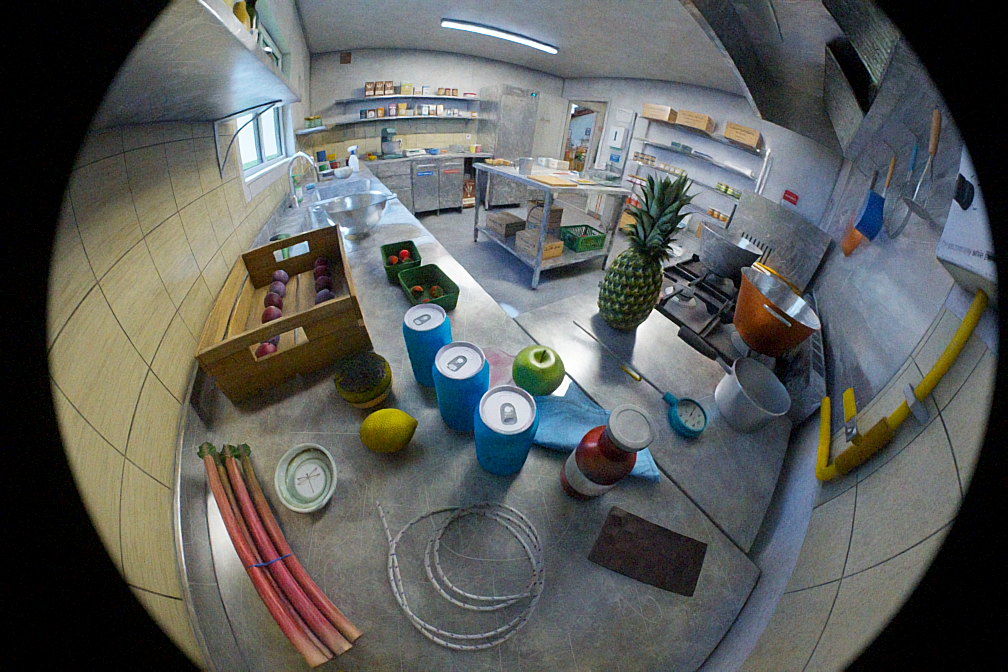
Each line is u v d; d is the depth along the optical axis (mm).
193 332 256
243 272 429
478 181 2505
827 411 278
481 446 254
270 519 167
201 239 302
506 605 173
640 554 219
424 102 2859
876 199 287
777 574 140
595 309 603
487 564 211
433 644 127
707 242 902
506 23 1598
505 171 2088
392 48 2070
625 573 202
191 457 154
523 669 115
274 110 963
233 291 363
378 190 1322
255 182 639
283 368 323
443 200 3440
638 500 280
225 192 405
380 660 95
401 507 246
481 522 249
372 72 2177
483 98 3140
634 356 495
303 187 1513
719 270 902
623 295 482
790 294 570
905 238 165
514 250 2378
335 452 277
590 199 4340
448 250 2729
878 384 176
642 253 444
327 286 487
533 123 3347
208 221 329
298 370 344
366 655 95
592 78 3230
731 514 250
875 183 356
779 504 268
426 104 2894
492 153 3433
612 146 3474
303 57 1218
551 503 276
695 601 162
